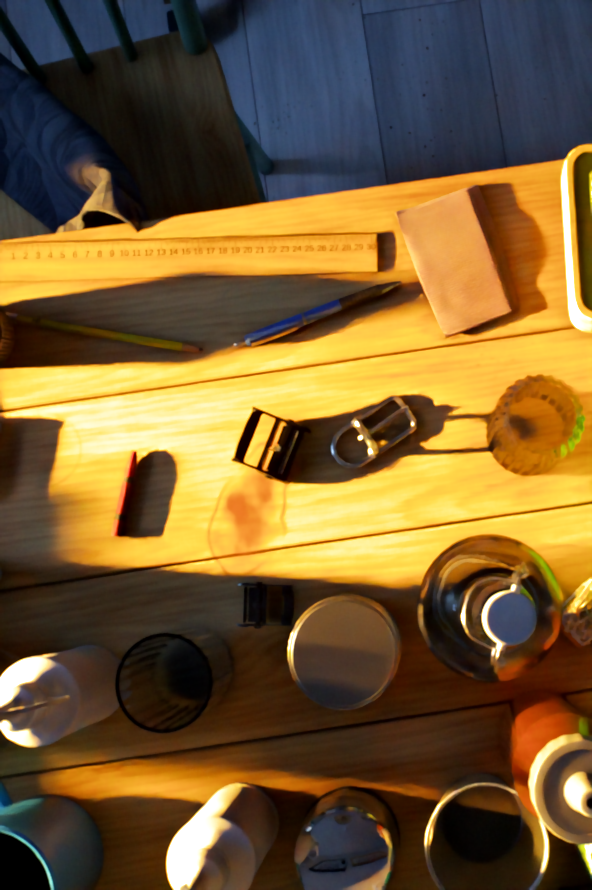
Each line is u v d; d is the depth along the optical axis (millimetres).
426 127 1618
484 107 1622
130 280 817
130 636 781
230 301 814
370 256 814
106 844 761
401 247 818
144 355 809
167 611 783
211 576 786
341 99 1626
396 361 806
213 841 648
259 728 771
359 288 814
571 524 788
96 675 714
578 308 738
